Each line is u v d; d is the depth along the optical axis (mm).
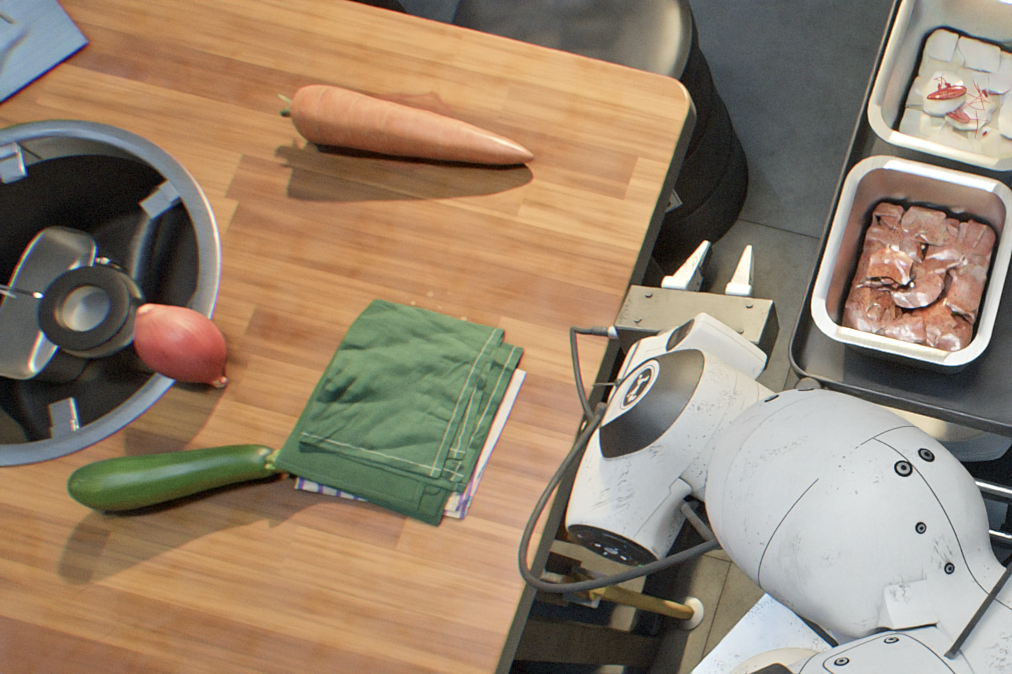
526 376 1073
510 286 1092
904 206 933
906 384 928
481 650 1017
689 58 1473
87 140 1124
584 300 1090
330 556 1034
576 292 1092
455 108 1133
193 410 1064
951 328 894
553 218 1108
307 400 1066
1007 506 1576
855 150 957
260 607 1024
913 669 405
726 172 1754
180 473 1008
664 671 1720
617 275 1096
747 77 1939
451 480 1038
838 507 429
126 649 1015
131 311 1155
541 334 1082
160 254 1278
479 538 1039
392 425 1044
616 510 736
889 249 889
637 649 1609
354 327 1058
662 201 1128
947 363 843
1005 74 949
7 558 1032
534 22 1464
